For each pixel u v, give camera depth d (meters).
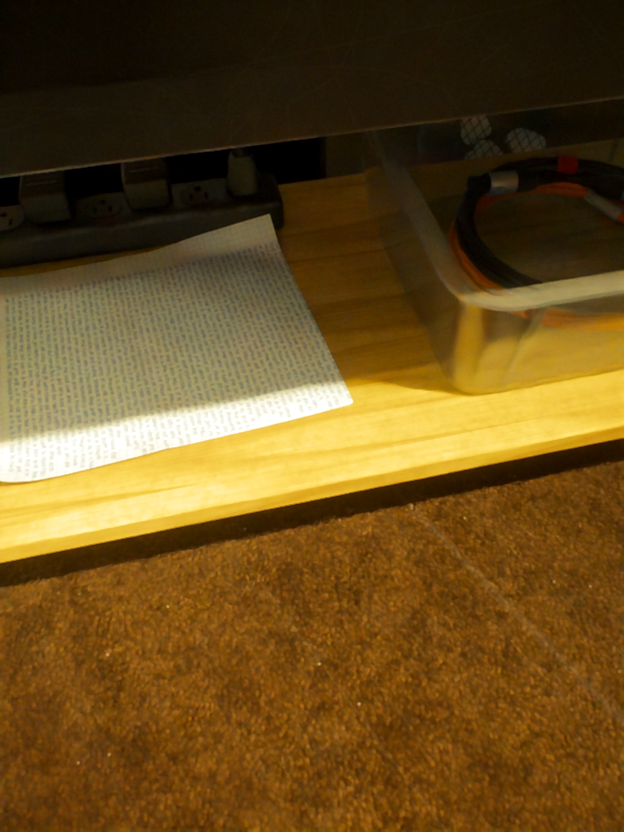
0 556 0.373
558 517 0.517
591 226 0.549
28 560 0.501
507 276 0.452
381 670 0.444
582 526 0.512
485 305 0.488
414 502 0.528
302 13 0.184
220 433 0.413
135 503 0.383
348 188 0.591
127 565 0.497
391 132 0.906
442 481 0.541
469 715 0.425
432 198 0.579
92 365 0.454
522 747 0.413
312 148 0.882
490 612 0.469
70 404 0.432
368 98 0.209
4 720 0.428
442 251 0.530
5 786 0.403
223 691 0.437
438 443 0.408
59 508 0.382
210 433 0.414
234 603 0.476
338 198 0.581
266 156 0.871
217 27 0.182
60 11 0.171
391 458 0.401
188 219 0.520
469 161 0.617
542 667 0.444
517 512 0.521
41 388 0.441
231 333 0.473
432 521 0.517
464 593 0.478
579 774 0.403
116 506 0.382
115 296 0.500
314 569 0.492
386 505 0.527
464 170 0.607
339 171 0.717
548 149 0.629
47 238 0.505
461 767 0.406
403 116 0.217
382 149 0.878
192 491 0.388
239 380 0.443
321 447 0.407
